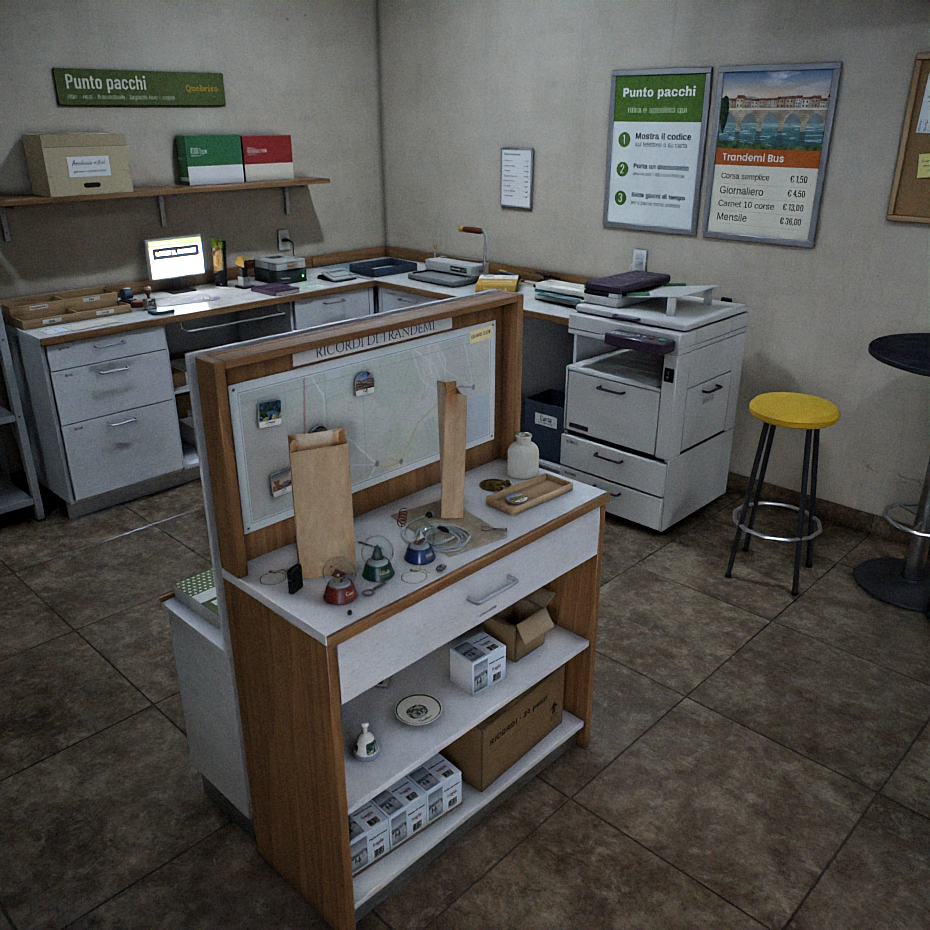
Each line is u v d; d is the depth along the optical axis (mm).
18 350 3894
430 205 5300
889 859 2204
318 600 1772
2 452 4215
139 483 4202
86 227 4272
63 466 3903
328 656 1673
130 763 2535
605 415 3880
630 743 2610
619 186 4313
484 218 5017
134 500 4248
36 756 2563
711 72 3819
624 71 4112
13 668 2968
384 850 2088
